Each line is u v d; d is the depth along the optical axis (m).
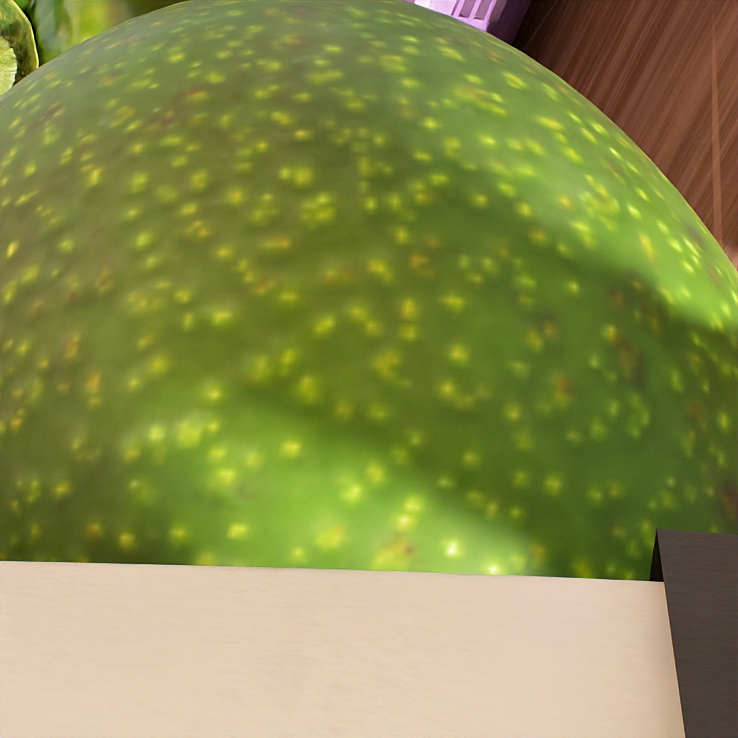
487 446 0.090
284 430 0.089
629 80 0.393
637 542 0.092
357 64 0.102
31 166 0.102
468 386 0.090
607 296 0.096
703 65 0.383
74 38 0.382
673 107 0.387
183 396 0.090
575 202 0.099
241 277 0.092
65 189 0.099
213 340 0.091
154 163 0.097
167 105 0.100
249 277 0.092
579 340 0.093
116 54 0.107
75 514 0.091
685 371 0.097
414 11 0.111
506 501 0.089
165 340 0.091
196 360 0.090
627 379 0.094
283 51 0.103
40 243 0.097
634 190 0.104
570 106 0.107
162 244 0.094
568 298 0.094
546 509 0.090
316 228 0.093
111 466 0.091
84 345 0.093
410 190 0.095
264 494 0.088
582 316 0.094
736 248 0.382
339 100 0.099
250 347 0.090
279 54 0.102
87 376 0.092
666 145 0.389
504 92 0.103
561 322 0.093
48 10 0.385
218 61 0.103
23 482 0.093
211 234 0.093
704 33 0.382
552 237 0.096
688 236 0.105
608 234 0.098
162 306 0.092
